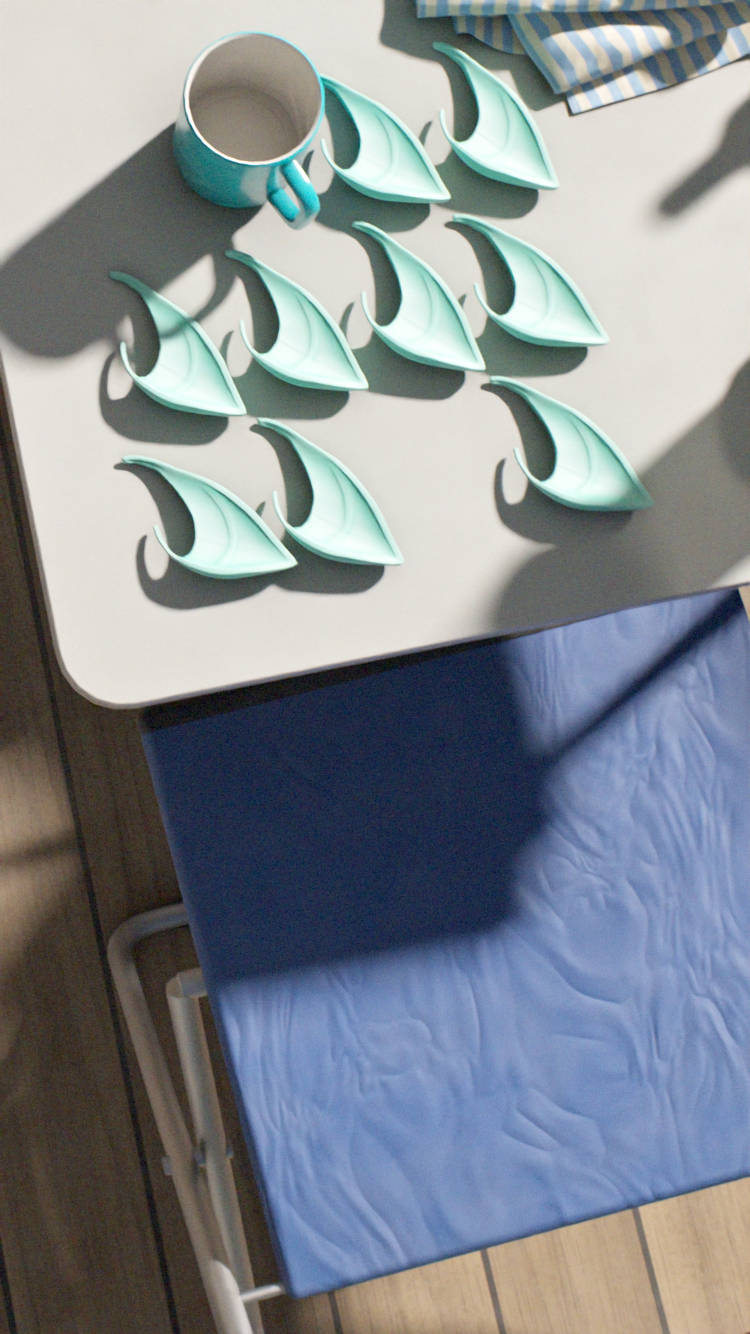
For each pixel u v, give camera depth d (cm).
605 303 111.0
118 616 106.8
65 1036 169.0
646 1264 165.8
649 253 111.6
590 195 112.3
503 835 130.0
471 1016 127.6
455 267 111.3
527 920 128.9
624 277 111.3
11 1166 166.8
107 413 109.3
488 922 128.8
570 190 112.4
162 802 130.5
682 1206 166.8
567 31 112.7
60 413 109.2
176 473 107.6
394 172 111.2
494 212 112.0
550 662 132.5
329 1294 164.9
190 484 107.4
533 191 112.3
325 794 130.5
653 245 111.7
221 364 108.4
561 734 131.5
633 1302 165.1
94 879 171.9
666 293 111.1
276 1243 124.8
